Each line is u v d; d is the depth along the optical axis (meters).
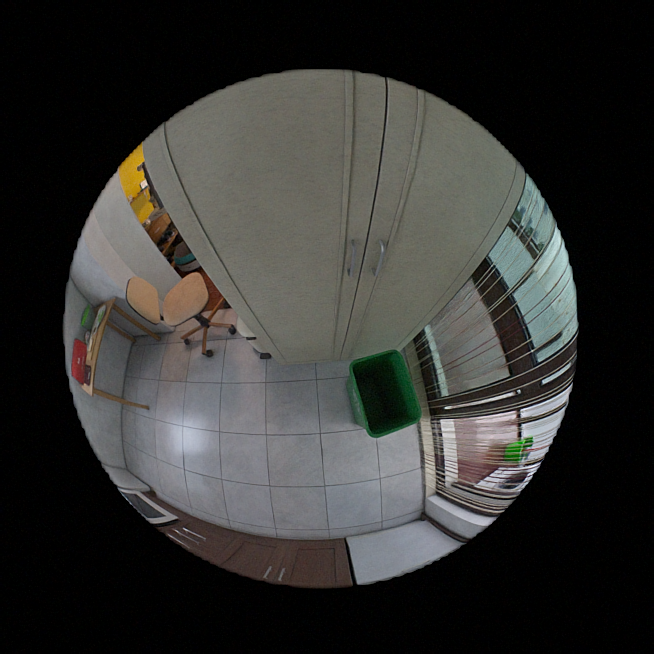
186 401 1.248
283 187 0.275
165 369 1.373
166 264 1.468
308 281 0.528
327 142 0.202
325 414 1.222
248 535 0.713
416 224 0.356
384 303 0.665
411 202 0.305
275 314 0.678
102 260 0.593
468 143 0.140
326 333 0.867
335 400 1.266
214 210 0.288
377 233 0.385
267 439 1.141
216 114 0.111
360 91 0.103
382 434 0.722
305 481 1.001
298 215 0.334
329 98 0.122
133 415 1.125
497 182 0.192
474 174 0.204
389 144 0.198
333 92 0.110
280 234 0.373
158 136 0.081
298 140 0.195
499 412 0.545
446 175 0.231
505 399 0.525
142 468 0.866
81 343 0.573
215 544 0.425
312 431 1.169
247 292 0.544
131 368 1.362
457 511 0.498
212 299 1.719
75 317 0.540
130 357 1.423
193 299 1.080
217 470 1.006
